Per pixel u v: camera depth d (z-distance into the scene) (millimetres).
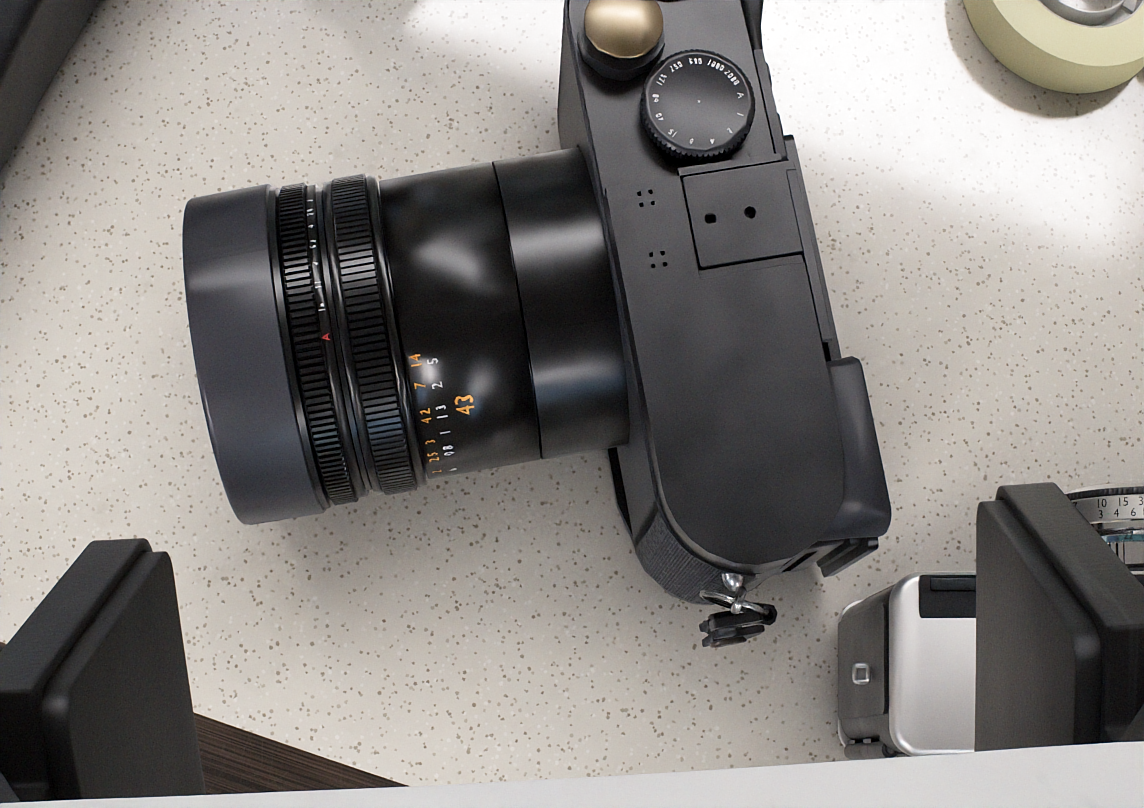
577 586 411
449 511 413
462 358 351
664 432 332
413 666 406
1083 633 131
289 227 354
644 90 344
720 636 350
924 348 423
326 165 428
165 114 429
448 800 98
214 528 411
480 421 358
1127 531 368
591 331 352
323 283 349
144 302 420
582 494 415
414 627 408
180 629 169
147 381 417
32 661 135
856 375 334
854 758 395
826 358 359
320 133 429
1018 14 419
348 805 98
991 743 163
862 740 393
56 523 410
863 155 432
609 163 347
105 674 143
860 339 423
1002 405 421
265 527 411
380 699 405
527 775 402
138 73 431
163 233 423
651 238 338
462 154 429
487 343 351
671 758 404
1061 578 142
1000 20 422
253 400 346
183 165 427
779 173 341
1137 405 422
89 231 423
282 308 346
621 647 408
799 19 438
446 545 412
